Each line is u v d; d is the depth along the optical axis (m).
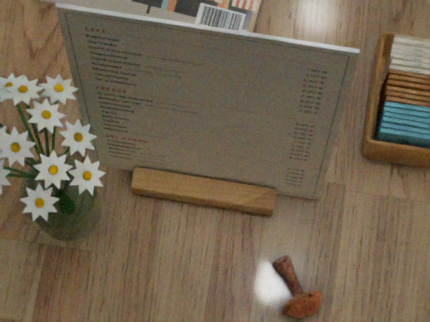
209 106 0.930
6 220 1.089
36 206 0.872
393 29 1.130
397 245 1.081
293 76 0.856
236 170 1.049
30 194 0.871
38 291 1.074
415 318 1.065
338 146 1.104
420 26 1.131
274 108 0.913
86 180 0.872
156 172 1.073
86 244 1.084
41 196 0.871
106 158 1.074
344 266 1.077
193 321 1.066
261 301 1.070
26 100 0.842
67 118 1.112
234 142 0.990
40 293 1.073
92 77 0.915
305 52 0.819
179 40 0.833
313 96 0.882
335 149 1.103
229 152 1.012
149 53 0.860
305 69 0.843
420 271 1.075
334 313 1.067
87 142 0.868
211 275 1.076
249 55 0.837
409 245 1.081
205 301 1.070
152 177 1.072
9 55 1.127
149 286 1.074
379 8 1.136
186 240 1.084
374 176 1.097
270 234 1.085
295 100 0.893
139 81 0.908
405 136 1.033
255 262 1.079
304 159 0.999
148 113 0.962
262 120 0.938
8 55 1.127
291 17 1.134
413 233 1.084
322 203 1.091
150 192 1.076
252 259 1.079
